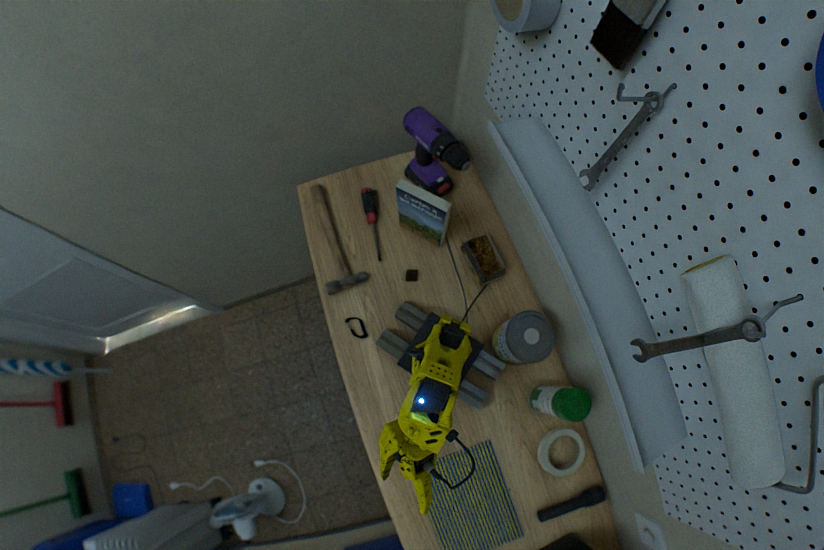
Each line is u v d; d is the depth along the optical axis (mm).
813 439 134
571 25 309
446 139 614
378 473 620
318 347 1547
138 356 1487
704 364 283
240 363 1508
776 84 131
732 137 187
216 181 754
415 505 599
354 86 651
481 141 765
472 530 578
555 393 551
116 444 1312
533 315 608
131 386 1430
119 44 327
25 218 481
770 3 107
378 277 753
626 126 288
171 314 1573
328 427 1430
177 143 583
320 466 1369
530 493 606
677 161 256
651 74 241
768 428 173
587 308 357
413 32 559
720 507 258
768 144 157
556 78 386
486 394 638
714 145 207
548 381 684
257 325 1572
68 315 1075
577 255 392
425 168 760
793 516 158
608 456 576
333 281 720
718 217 229
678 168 258
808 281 151
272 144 723
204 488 1290
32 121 328
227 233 992
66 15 236
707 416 284
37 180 430
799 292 160
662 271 325
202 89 497
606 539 560
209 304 1443
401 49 593
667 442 317
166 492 1259
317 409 1455
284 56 514
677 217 280
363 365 691
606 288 379
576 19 296
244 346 1536
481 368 654
